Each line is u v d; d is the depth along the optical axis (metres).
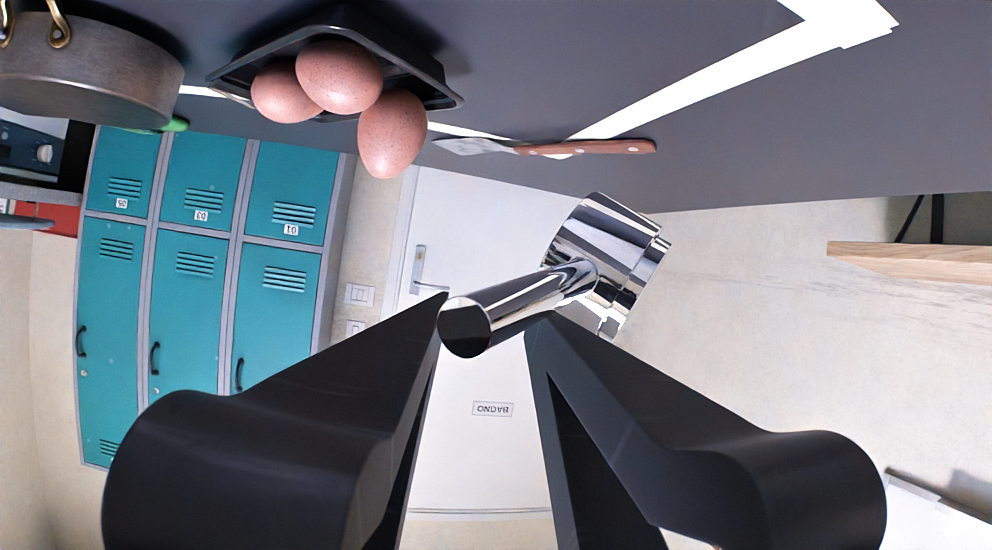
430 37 0.298
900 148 0.275
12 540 1.009
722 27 0.211
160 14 0.260
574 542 0.062
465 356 0.066
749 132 0.356
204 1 0.247
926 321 0.671
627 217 0.123
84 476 1.356
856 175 0.374
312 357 0.055
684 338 1.529
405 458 0.067
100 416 1.010
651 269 0.115
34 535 1.152
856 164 0.345
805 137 0.327
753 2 0.179
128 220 1.025
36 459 1.263
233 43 0.324
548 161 0.640
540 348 0.090
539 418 0.085
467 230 1.780
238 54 0.323
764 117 0.315
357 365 0.056
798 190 0.493
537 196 1.850
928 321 0.666
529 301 0.076
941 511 0.498
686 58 0.259
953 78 0.160
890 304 0.771
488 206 1.797
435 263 1.753
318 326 1.197
